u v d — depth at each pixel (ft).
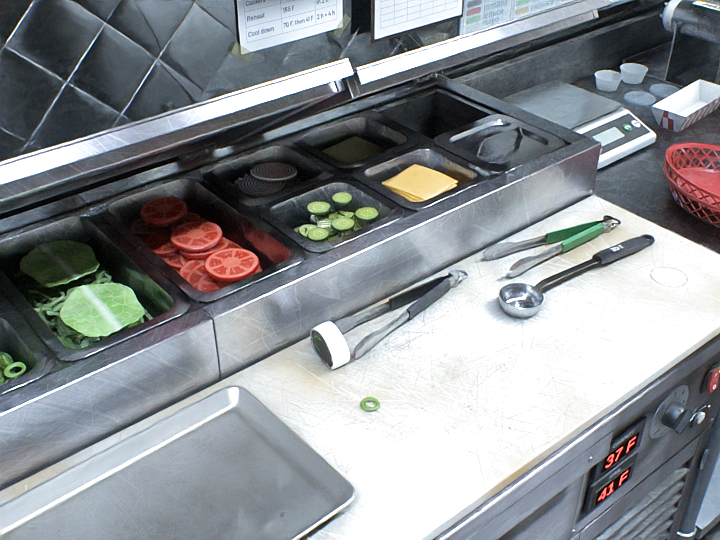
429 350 3.733
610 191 5.052
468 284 4.140
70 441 3.222
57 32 3.863
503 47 4.034
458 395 3.497
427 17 5.159
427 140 4.763
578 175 4.690
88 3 3.899
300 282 3.643
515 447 3.258
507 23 3.929
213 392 3.520
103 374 3.180
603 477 4.022
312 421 3.379
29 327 3.398
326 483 3.082
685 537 5.577
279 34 4.628
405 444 3.274
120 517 2.991
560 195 4.663
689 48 6.427
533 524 3.663
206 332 3.421
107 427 3.310
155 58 4.239
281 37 4.644
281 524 2.962
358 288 3.910
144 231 4.160
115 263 3.934
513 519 3.302
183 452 3.242
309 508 3.019
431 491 3.083
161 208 4.195
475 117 5.159
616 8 6.531
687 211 4.842
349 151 4.809
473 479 3.128
